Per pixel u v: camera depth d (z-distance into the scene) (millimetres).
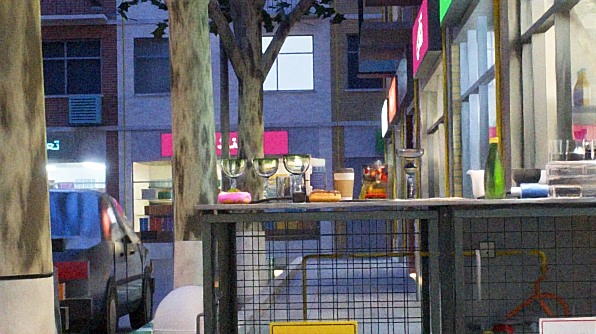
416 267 4598
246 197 4777
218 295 4698
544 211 4633
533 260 5257
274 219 4656
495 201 4636
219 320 4663
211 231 4689
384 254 5208
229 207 4660
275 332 4641
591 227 5255
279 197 4787
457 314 4630
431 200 4657
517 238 5261
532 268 5256
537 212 4633
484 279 5260
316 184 5089
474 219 5268
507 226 5264
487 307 5257
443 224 4668
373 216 4648
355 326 4635
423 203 4642
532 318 5251
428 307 5244
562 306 5249
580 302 5248
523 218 5263
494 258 5261
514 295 5255
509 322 4990
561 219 5259
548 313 5192
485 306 5257
